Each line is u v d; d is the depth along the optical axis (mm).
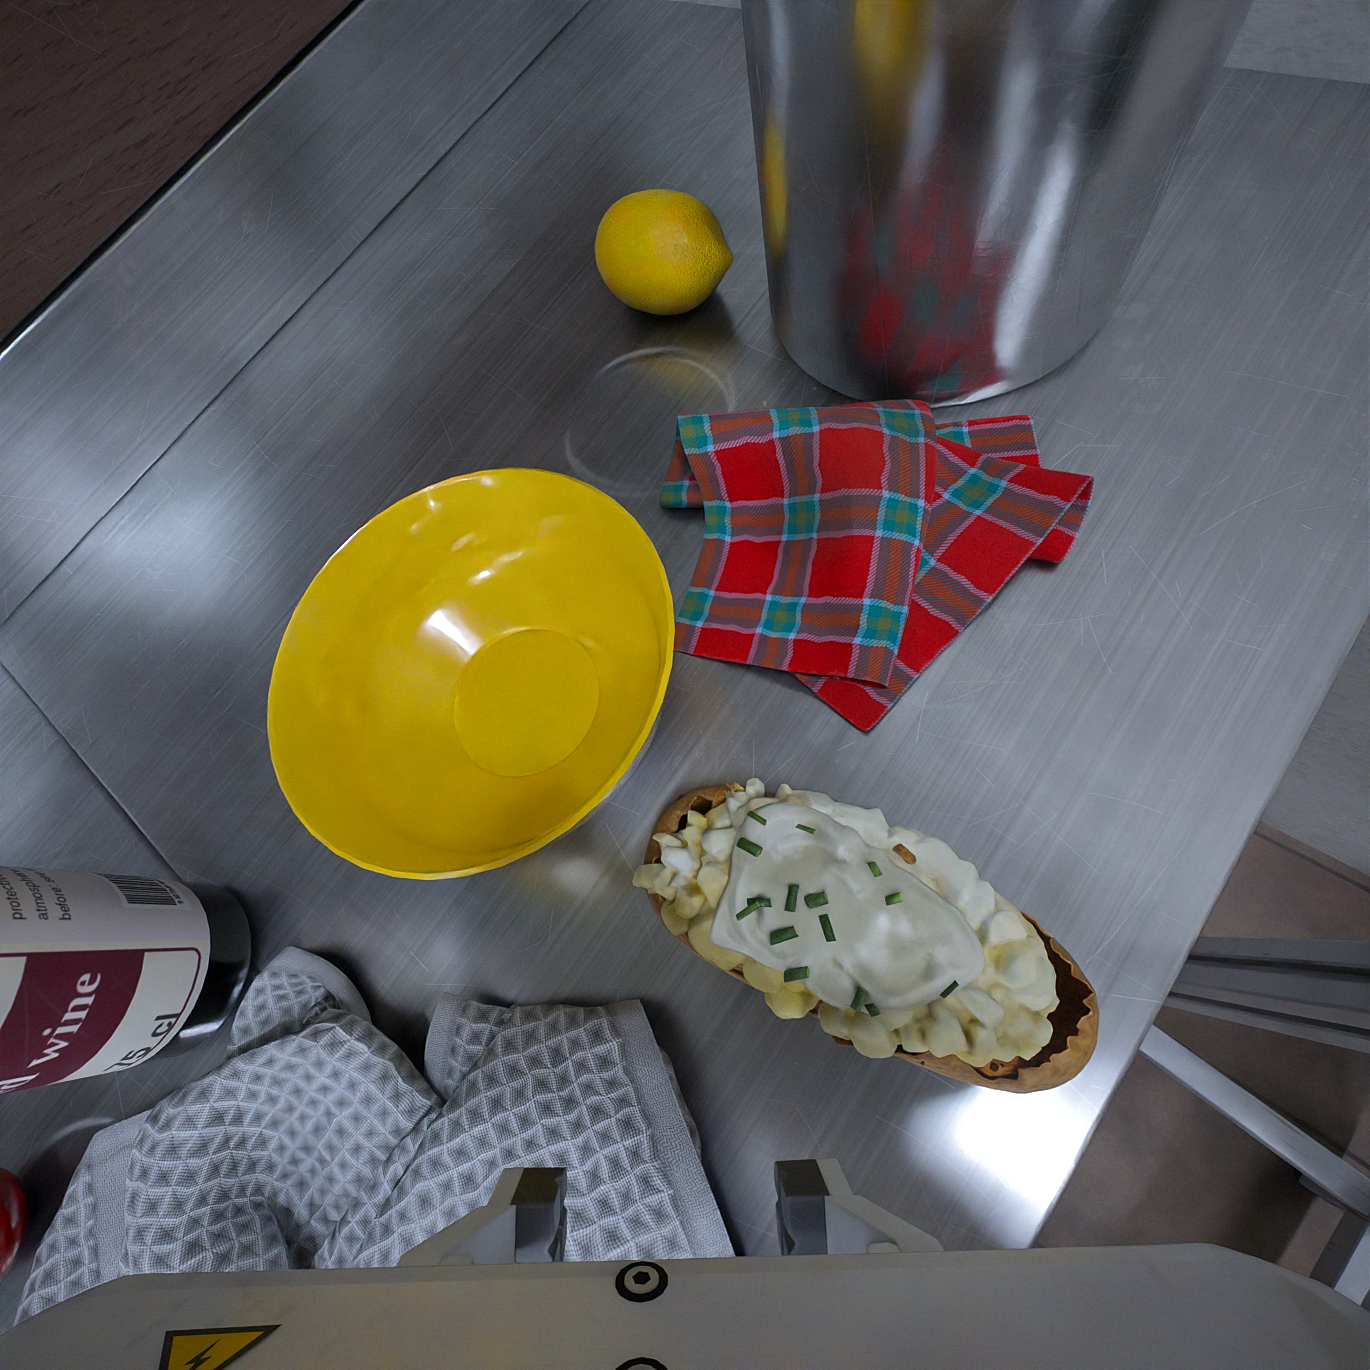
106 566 412
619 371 370
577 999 258
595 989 258
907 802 256
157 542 409
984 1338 90
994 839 244
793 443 277
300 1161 247
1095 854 235
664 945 258
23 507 394
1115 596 265
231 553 390
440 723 305
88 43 326
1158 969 219
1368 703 671
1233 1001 407
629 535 255
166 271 392
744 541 308
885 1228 124
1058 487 266
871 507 266
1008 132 202
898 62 194
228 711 349
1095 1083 213
